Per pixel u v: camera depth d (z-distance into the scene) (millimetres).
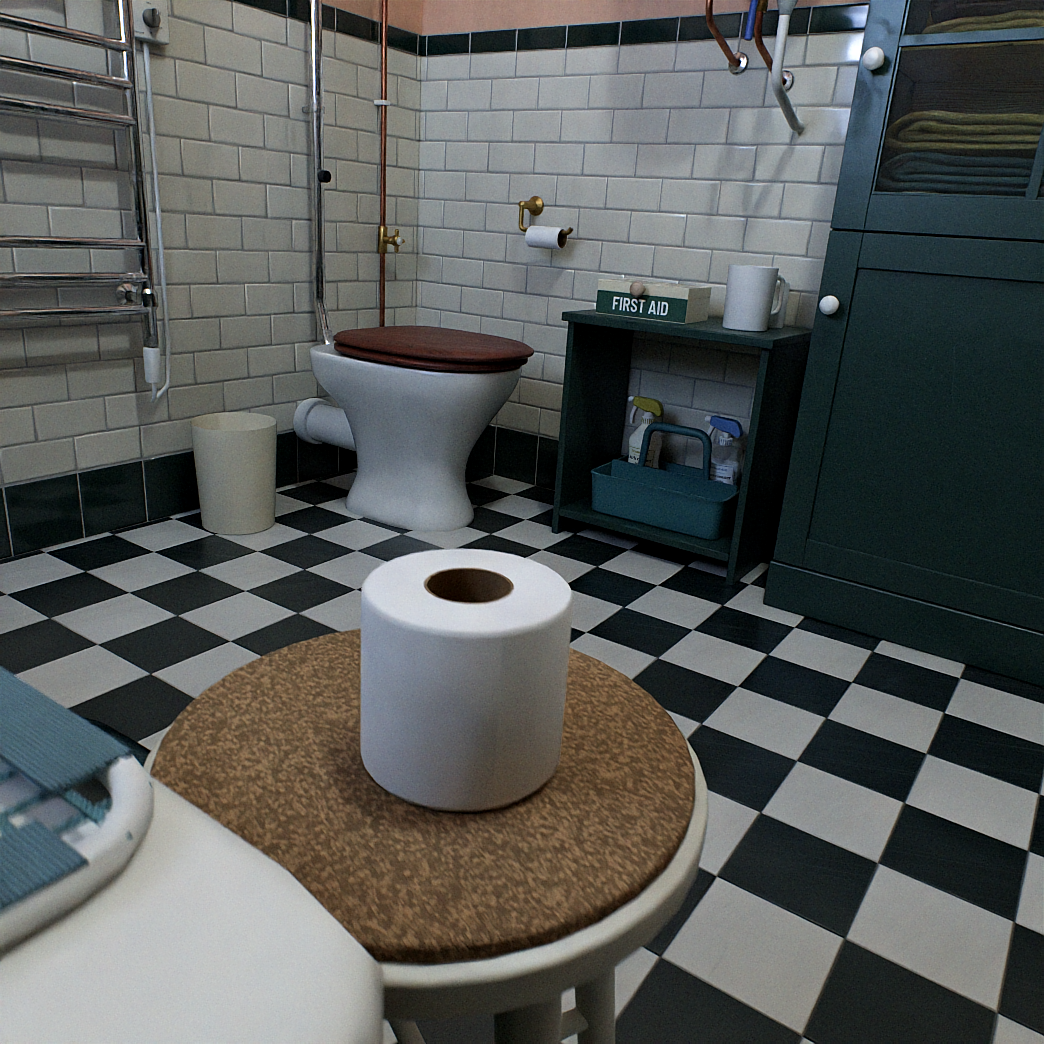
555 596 430
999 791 1234
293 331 2245
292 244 2179
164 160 1849
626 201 2145
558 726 441
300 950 178
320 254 2182
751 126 1934
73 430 1825
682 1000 862
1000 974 921
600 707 523
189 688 1350
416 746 409
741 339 1736
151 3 1722
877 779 1241
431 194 2478
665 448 2245
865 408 1605
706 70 1963
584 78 2132
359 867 383
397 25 2302
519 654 397
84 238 1665
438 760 408
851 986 892
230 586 1717
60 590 1650
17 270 1661
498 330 2457
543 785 446
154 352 1836
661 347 2184
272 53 2002
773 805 1168
